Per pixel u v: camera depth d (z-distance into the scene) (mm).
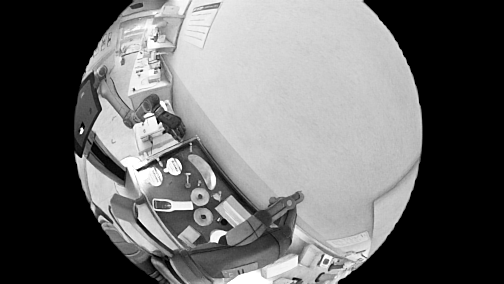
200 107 626
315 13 115
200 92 570
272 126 353
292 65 238
